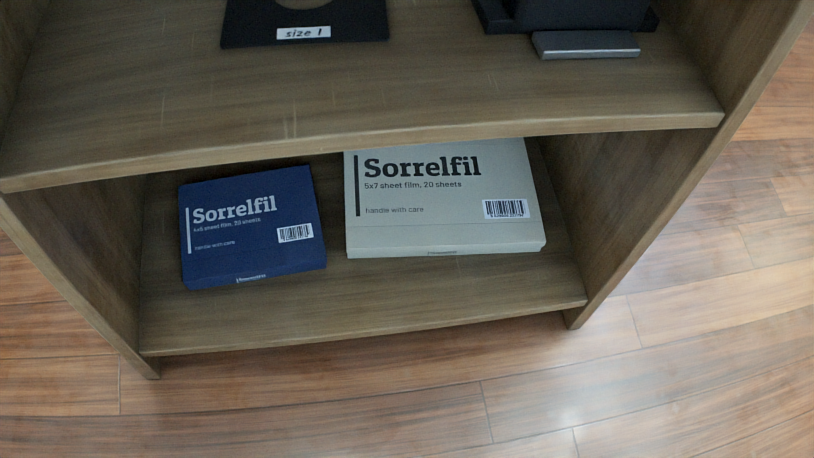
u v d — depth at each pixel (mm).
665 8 375
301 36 329
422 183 601
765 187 754
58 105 303
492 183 606
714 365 615
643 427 578
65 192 385
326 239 588
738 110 320
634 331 634
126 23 339
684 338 632
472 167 614
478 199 595
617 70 339
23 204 314
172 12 344
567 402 591
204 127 298
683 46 358
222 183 588
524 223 584
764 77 294
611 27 347
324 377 593
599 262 540
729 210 728
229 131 298
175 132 296
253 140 295
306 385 587
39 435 530
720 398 595
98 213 453
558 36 338
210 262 544
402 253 577
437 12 353
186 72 318
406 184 599
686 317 645
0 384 552
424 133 309
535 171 645
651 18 351
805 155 795
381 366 602
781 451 560
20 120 297
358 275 571
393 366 603
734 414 585
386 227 573
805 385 602
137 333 521
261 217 571
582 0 324
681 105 329
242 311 545
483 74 327
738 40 303
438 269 579
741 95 311
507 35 346
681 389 600
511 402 589
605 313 644
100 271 444
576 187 575
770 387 601
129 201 544
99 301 433
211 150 292
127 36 333
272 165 629
